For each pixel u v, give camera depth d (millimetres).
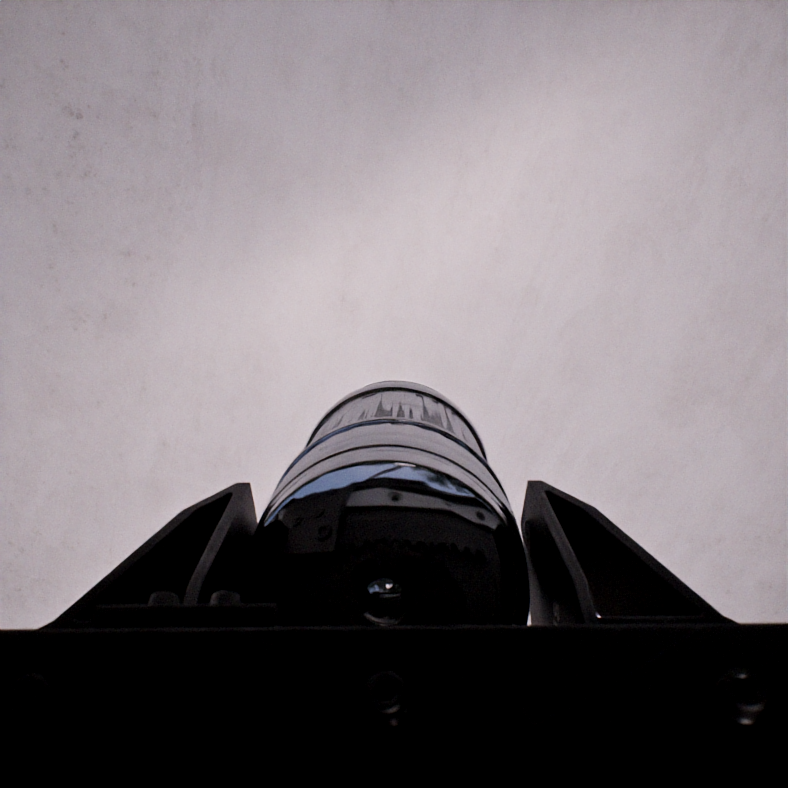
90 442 592
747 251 518
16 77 484
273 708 73
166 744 70
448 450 145
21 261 534
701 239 516
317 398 571
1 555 638
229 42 473
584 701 74
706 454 583
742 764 69
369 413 180
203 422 582
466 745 70
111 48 476
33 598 656
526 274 529
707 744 70
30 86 486
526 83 478
